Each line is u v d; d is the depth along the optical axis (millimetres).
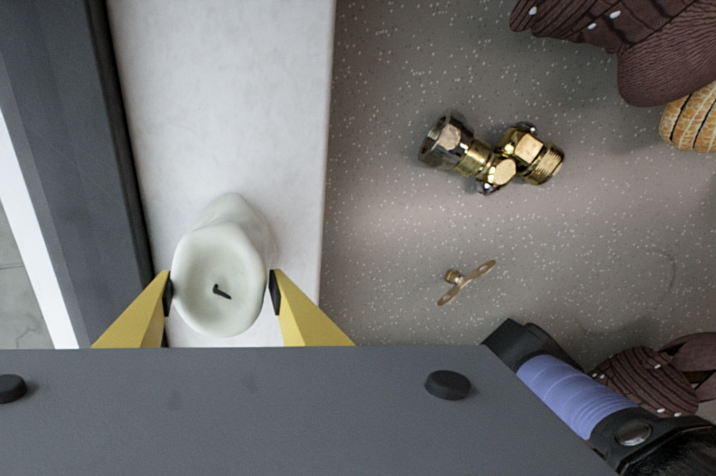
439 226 293
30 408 55
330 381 59
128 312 132
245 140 217
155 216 243
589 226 285
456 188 278
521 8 204
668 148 255
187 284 166
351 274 318
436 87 247
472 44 234
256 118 210
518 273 307
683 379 280
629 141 255
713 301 307
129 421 53
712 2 180
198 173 228
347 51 241
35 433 51
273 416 53
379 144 267
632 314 318
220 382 59
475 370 60
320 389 57
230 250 155
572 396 258
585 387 254
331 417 52
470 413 53
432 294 322
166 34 194
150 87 206
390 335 346
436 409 53
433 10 228
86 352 67
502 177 255
